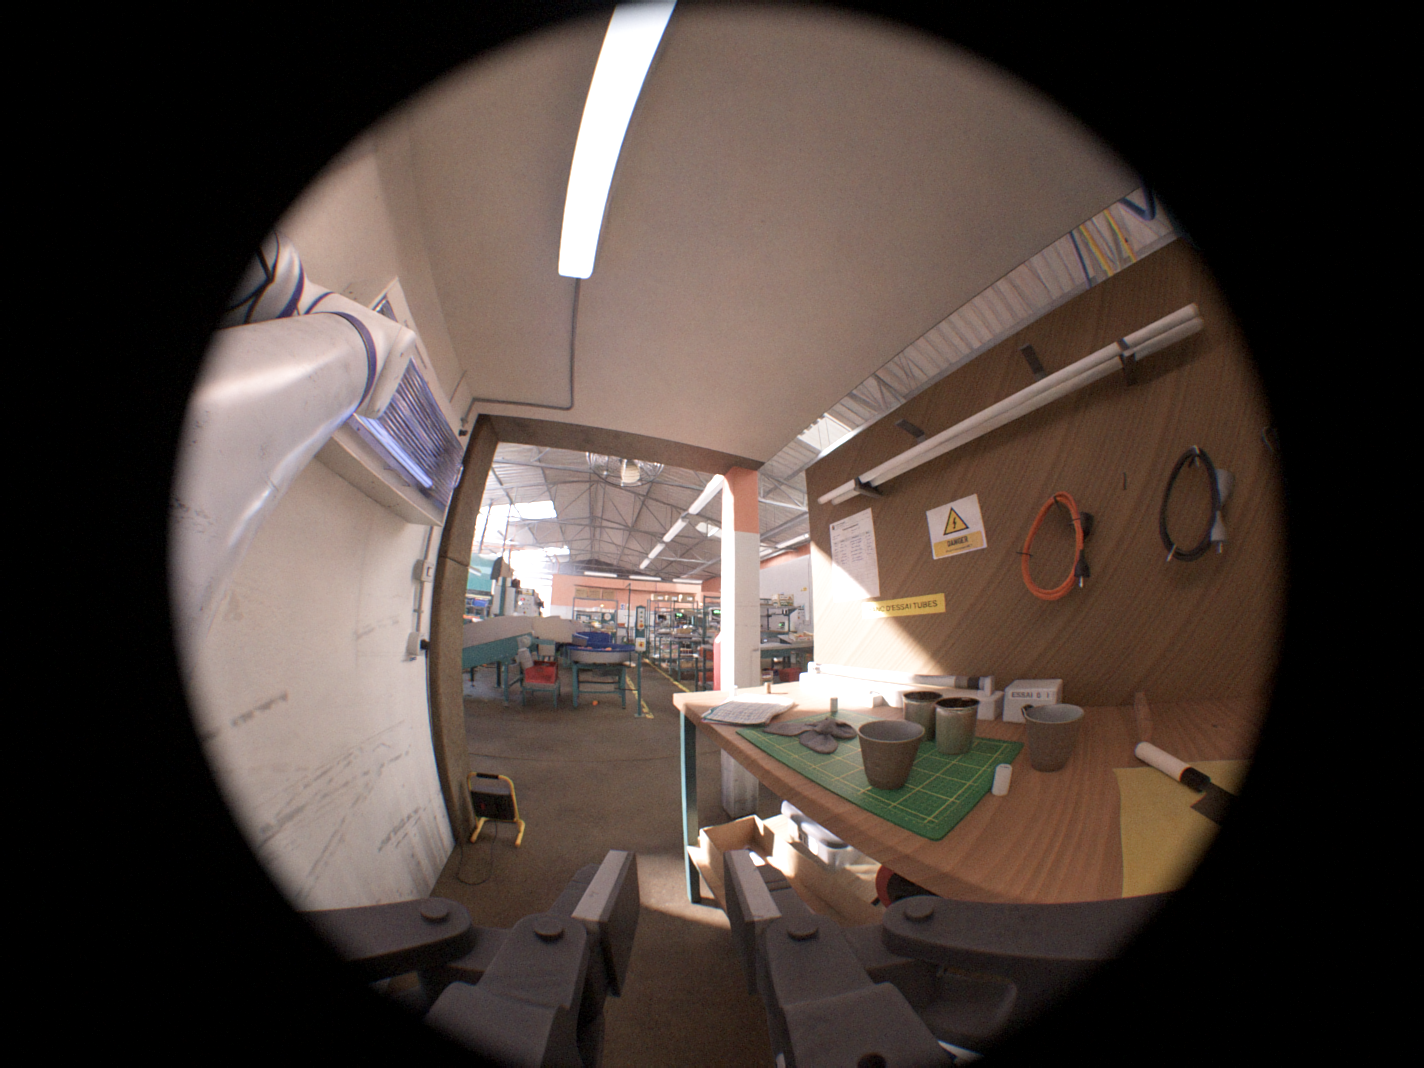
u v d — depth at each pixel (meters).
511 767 1.467
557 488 10.079
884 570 0.887
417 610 0.738
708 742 2.447
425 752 0.657
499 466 8.084
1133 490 0.256
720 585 22.120
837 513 1.110
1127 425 0.247
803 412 1.239
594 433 1.364
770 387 1.095
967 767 0.284
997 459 0.558
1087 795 0.120
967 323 3.133
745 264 0.592
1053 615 0.417
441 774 0.710
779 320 0.780
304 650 0.227
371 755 0.369
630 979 0.294
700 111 0.186
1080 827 0.090
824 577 1.146
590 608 12.786
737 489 1.701
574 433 1.345
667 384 1.074
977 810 0.192
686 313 0.756
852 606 0.996
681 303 0.718
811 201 0.396
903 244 0.457
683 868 0.870
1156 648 0.191
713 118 0.203
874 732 0.355
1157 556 0.210
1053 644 0.406
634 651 3.597
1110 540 0.309
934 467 0.735
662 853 0.960
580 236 0.412
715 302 0.720
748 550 1.649
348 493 0.377
